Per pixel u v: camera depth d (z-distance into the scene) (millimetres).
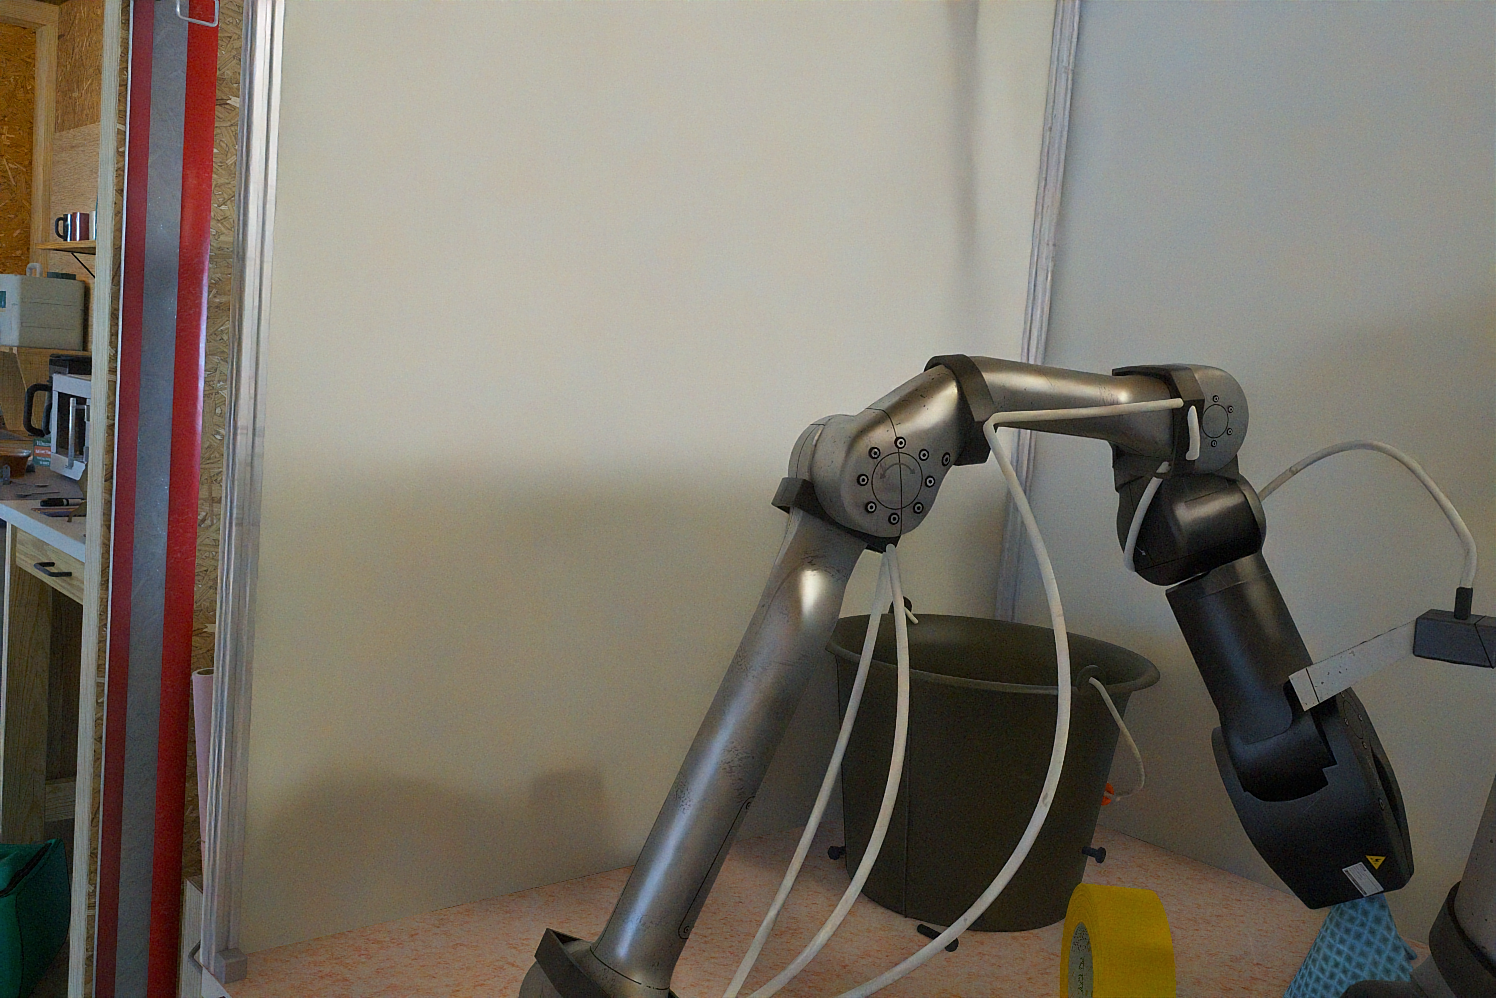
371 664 1070
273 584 1009
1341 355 1306
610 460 1200
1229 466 850
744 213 1267
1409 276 1258
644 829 1280
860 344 1392
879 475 730
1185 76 1432
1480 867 427
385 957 1045
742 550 1318
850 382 1389
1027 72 1514
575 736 1212
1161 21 1454
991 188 1498
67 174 4726
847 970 1089
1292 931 1249
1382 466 1276
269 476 997
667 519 1251
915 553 1490
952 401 753
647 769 1273
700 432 1264
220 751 982
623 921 734
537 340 1134
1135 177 1477
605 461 1196
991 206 1502
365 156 1015
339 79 994
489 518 1125
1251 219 1375
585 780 1226
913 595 1497
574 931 1120
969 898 1177
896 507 737
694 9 1199
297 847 1048
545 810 1200
